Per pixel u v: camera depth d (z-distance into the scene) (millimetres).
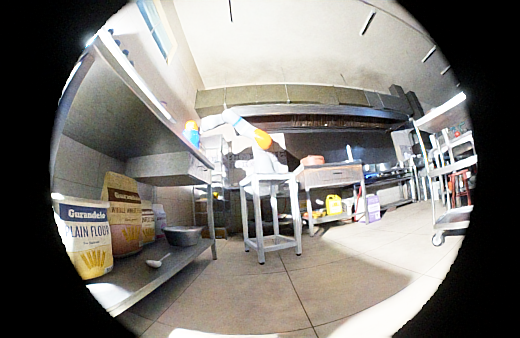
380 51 2335
